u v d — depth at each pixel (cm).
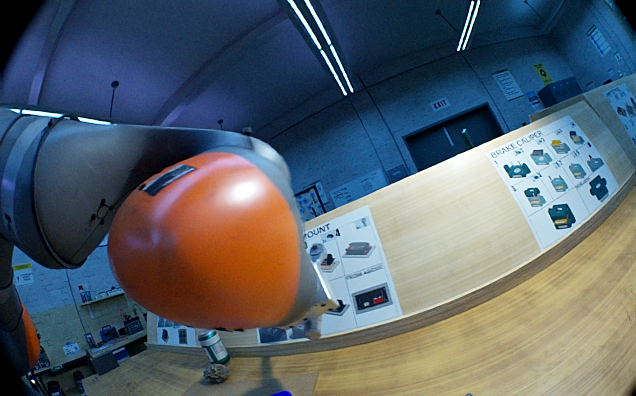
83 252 10.5
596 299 13.2
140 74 164.2
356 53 311.0
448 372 24.0
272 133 431.6
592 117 30.2
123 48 115.2
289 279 14.3
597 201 26.4
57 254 7.2
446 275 42.8
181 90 232.3
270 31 185.1
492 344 24.0
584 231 26.8
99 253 177.1
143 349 180.1
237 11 159.8
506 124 294.7
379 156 372.2
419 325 40.4
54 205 6.5
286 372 41.5
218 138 16.3
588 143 30.7
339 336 45.7
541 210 36.1
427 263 45.8
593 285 15.8
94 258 167.3
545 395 9.2
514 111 287.6
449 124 355.3
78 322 110.5
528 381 13.1
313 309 26.8
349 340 45.0
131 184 14.1
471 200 46.2
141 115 225.7
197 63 205.6
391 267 49.3
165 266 7.4
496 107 299.7
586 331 11.1
